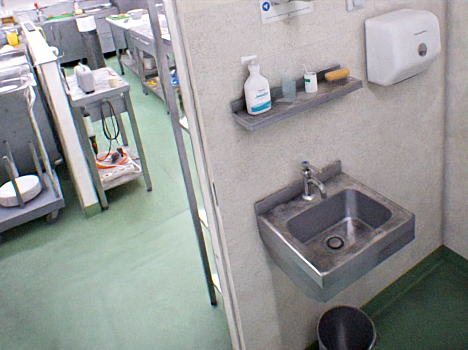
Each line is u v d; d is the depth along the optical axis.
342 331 1.738
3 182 3.353
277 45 1.342
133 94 5.397
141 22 5.325
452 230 2.113
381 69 1.510
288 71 1.388
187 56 1.206
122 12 7.276
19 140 3.355
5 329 2.143
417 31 1.470
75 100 2.748
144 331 2.031
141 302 2.201
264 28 1.301
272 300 1.573
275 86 1.364
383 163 1.775
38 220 3.016
